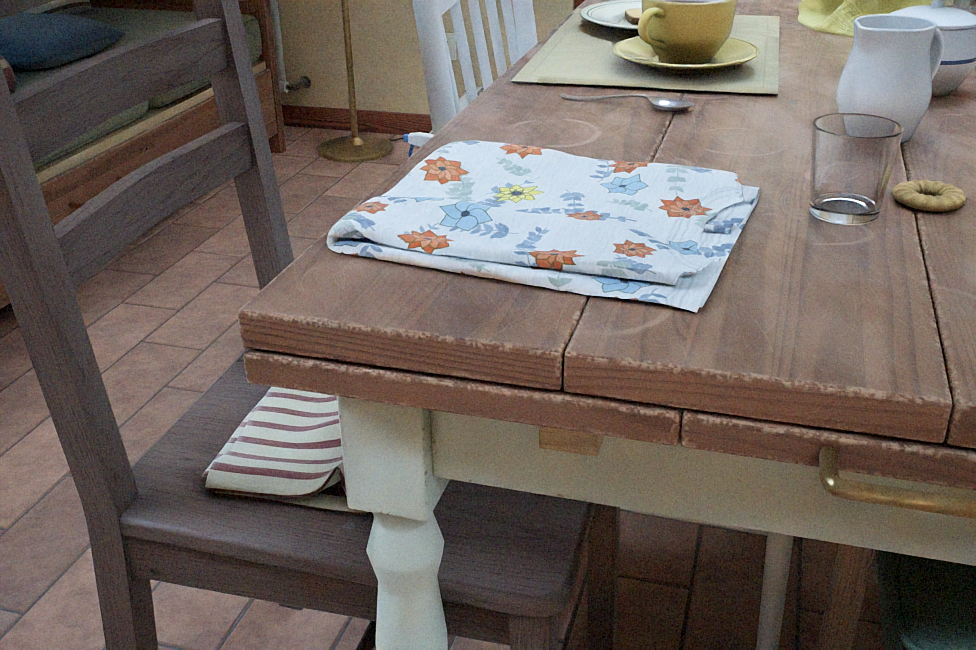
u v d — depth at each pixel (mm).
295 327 603
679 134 906
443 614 787
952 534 603
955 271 646
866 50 843
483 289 631
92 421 867
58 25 2446
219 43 1065
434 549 737
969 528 598
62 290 829
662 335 575
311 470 941
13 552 1559
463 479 687
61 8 2940
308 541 874
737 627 1402
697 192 750
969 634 735
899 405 518
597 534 1255
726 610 1431
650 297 608
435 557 738
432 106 1141
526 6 1434
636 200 739
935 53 896
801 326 583
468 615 860
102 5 3205
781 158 845
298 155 3240
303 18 3337
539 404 576
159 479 956
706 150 866
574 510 907
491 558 852
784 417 539
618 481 653
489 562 848
